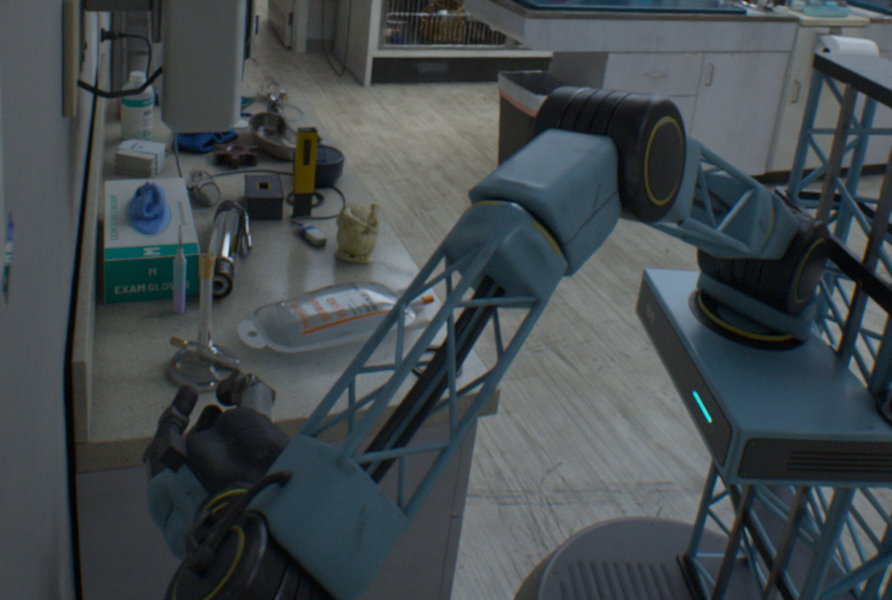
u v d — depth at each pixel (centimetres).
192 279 101.3
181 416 66.7
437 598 93.8
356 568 42.5
